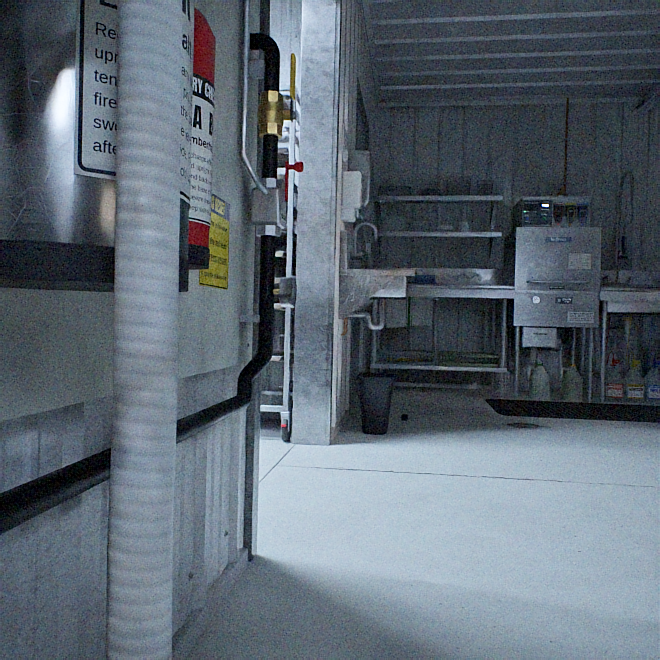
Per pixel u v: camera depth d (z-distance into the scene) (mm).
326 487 2243
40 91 369
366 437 3232
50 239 372
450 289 5128
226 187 1213
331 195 2983
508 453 2923
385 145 5931
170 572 272
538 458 2831
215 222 1150
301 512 1945
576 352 5724
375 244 5949
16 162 367
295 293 1376
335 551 1624
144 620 260
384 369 5931
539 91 5618
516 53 4843
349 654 1126
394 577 1469
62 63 373
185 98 444
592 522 1924
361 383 3293
